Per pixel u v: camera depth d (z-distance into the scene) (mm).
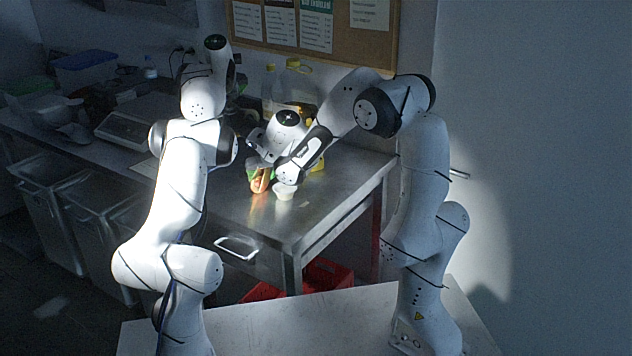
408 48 1689
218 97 1316
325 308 1495
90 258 2364
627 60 1199
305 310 1490
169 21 2309
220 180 1772
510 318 1723
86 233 2241
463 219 1239
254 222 1548
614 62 1216
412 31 1655
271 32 1973
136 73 2503
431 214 1153
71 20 2758
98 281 2440
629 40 1180
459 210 1246
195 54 2293
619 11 1167
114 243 2168
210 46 1555
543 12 1260
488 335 1392
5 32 2857
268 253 1566
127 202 2140
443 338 1294
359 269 2298
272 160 1538
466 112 1494
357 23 1738
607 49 1213
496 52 1369
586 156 1347
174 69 2437
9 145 2422
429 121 1094
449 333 1305
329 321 1451
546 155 1409
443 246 1216
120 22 2519
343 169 1816
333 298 1530
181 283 1090
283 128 1418
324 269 2342
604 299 1492
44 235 2557
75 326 2419
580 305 1547
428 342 1292
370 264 2242
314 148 1316
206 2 2126
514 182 1500
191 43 2277
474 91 1452
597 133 1307
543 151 1409
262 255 1589
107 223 2108
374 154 1908
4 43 2868
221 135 1255
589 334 1571
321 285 2242
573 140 1349
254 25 2007
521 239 1568
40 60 3056
